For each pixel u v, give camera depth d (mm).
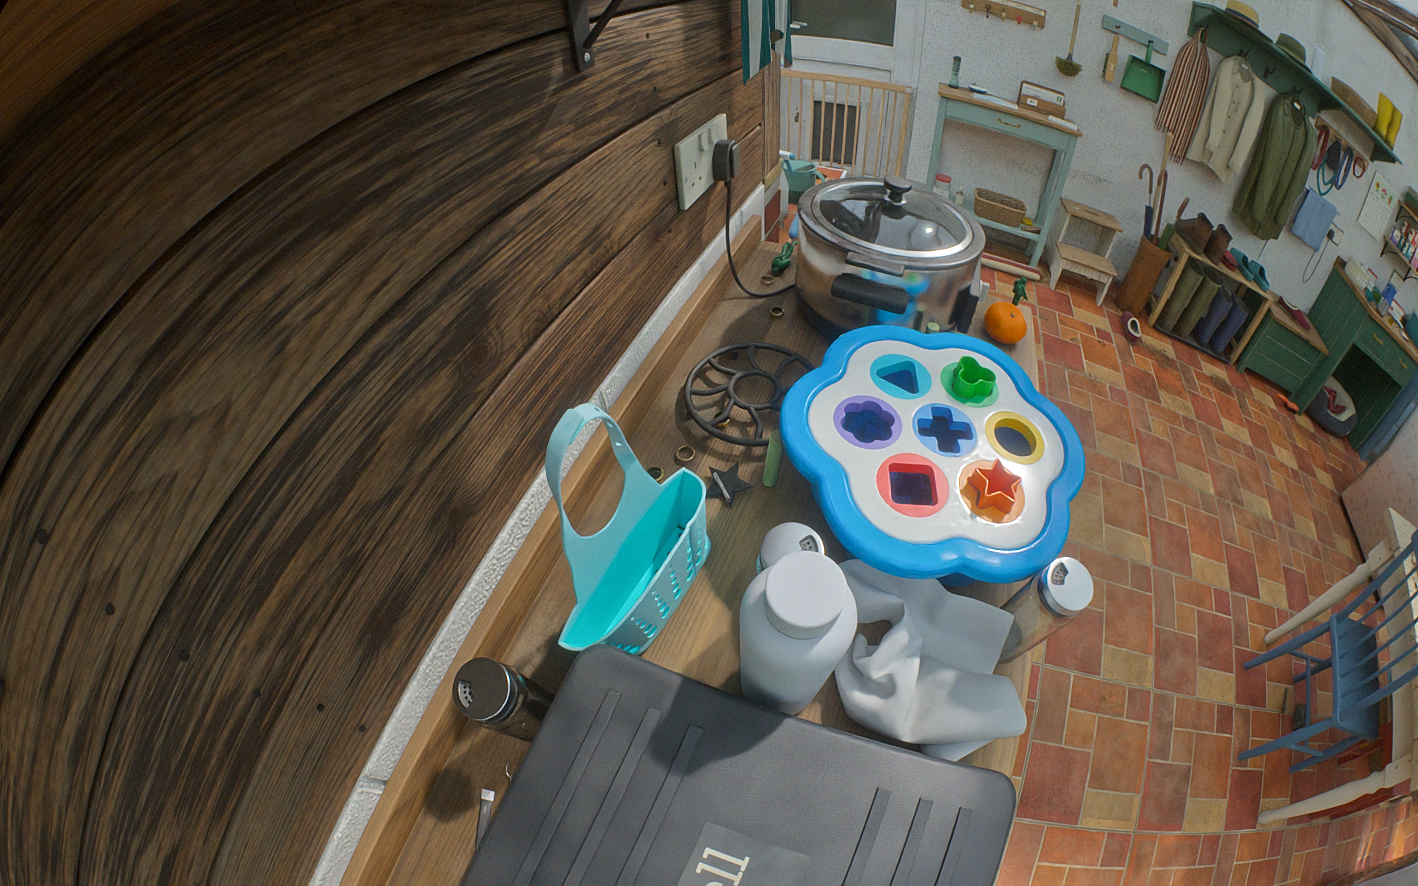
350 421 260
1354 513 1148
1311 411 1615
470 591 417
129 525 127
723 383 654
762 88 708
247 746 197
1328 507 1292
